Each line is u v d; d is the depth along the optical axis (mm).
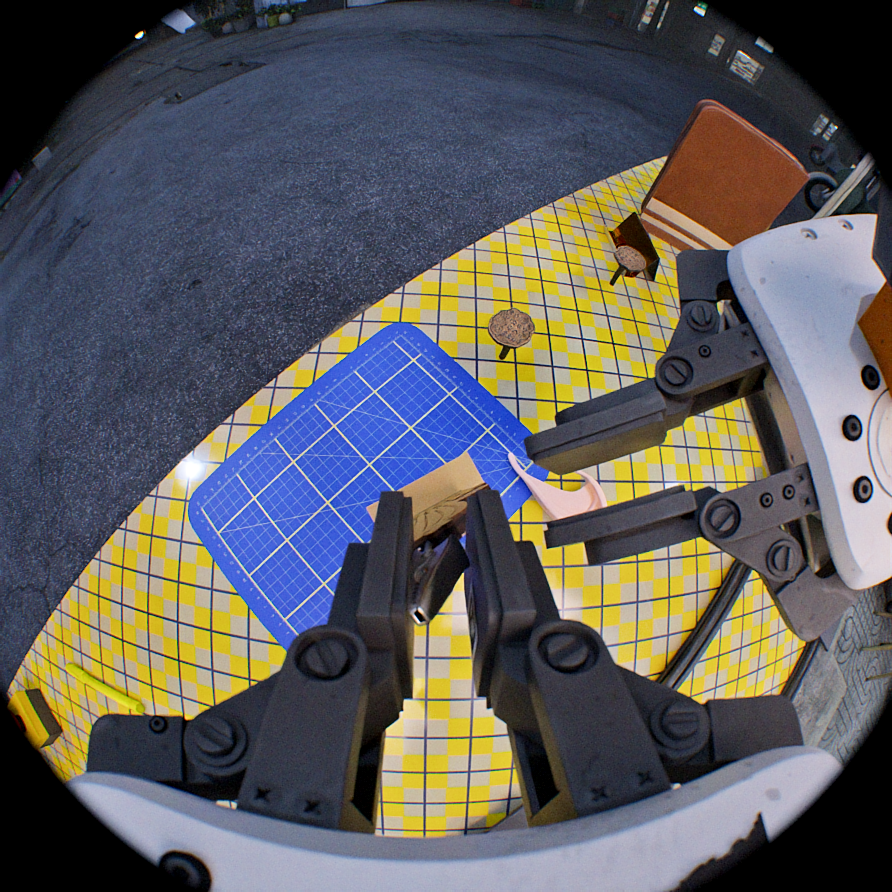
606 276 432
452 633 296
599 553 92
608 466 353
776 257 65
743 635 306
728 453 372
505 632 54
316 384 350
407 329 376
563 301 410
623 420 88
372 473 329
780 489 65
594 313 409
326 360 361
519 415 360
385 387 354
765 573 66
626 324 410
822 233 55
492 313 394
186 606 276
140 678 243
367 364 360
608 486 346
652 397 85
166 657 257
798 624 58
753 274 69
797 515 61
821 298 56
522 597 55
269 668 270
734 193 335
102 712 216
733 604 297
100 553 276
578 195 486
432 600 55
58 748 169
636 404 87
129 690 235
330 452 331
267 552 299
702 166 329
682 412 87
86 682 214
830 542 53
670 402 89
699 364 81
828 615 53
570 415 104
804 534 79
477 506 82
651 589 318
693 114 288
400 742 260
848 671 916
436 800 241
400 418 346
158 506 301
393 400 351
